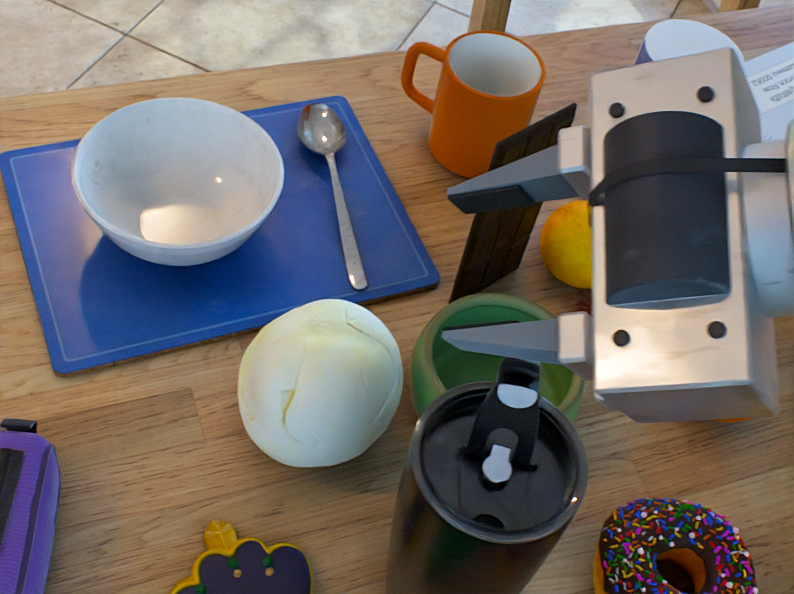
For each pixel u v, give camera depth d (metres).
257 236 0.828
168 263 0.758
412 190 0.891
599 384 0.381
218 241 0.736
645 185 0.374
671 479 0.756
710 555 0.678
